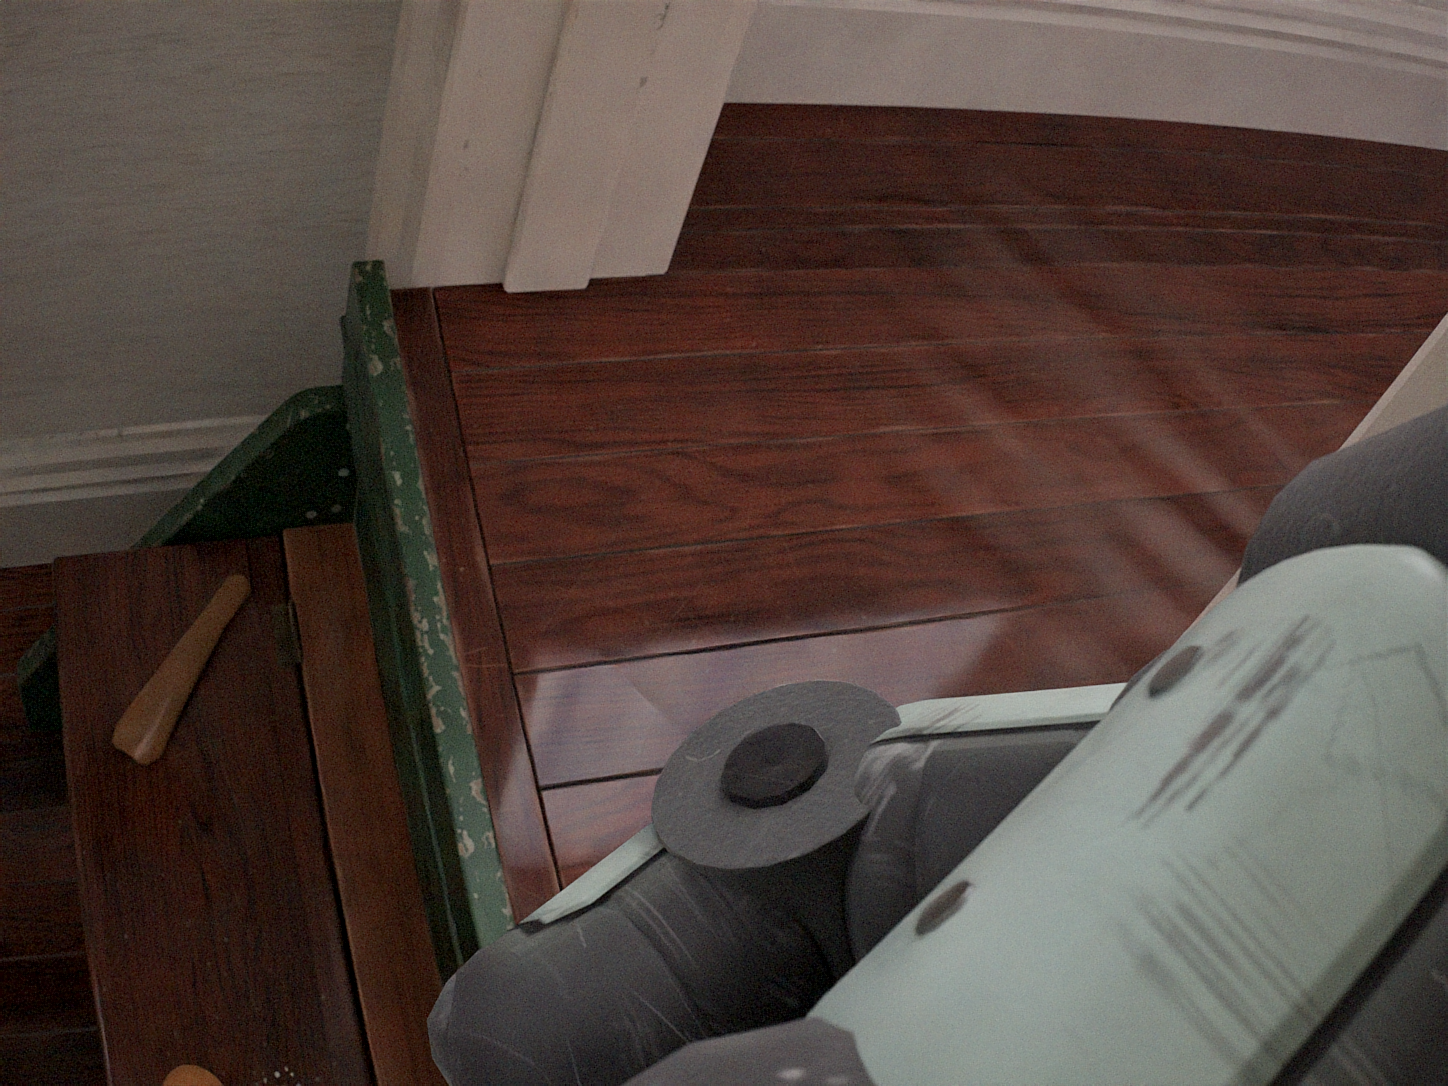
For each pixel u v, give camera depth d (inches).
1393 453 2.03
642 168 40.40
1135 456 45.74
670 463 40.81
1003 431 44.71
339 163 46.99
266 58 42.60
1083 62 51.57
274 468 45.56
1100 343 47.82
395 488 37.89
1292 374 49.92
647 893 3.15
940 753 3.14
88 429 53.05
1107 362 47.47
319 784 44.62
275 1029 40.10
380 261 41.38
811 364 43.94
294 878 42.51
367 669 46.52
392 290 41.14
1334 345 51.46
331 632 46.79
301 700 45.41
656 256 43.45
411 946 42.52
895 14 47.50
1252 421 48.11
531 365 41.22
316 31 42.44
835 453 42.53
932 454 43.49
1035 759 3.03
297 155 46.13
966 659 40.25
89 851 40.94
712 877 3.15
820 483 41.85
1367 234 55.72
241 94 43.37
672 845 3.23
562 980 3.03
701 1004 3.06
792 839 3.12
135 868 41.15
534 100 37.30
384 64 44.33
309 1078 39.68
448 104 36.57
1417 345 53.11
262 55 42.46
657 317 43.26
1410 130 59.56
